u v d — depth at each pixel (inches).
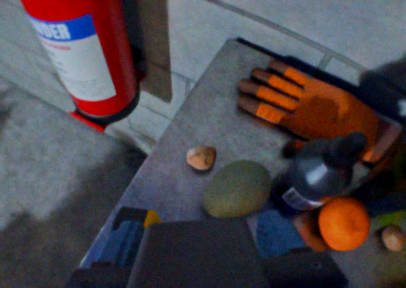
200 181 13.64
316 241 12.94
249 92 15.37
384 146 14.49
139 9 19.90
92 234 43.91
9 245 41.70
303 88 15.78
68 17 13.92
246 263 2.58
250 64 16.66
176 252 2.83
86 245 43.14
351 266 12.56
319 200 10.76
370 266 12.61
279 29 16.01
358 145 8.36
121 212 7.84
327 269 3.60
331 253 12.76
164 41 21.81
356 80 16.24
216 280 2.37
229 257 2.69
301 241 4.78
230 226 3.28
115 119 24.24
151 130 38.64
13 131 49.47
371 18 12.60
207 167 13.35
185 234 3.17
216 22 17.82
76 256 42.31
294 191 11.31
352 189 14.11
